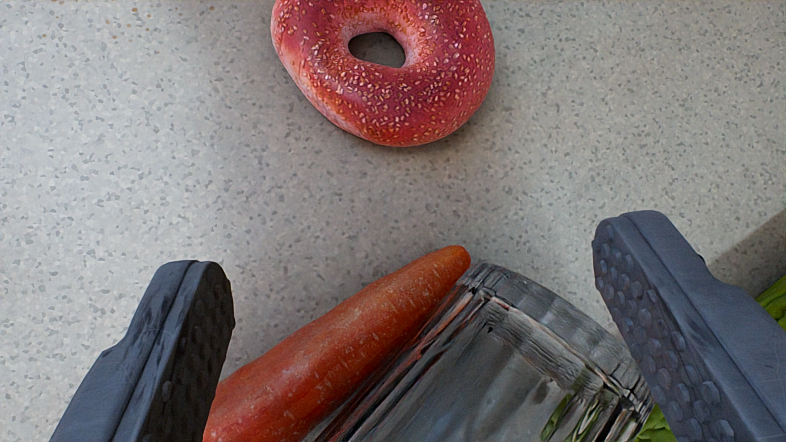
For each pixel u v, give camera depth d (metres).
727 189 0.253
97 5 0.212
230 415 0.173
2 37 0.205
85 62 0.209
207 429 0.171
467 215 0.231
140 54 0.213
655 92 0.251
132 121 0.210
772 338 0.065
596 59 0.247
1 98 0.203
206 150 0.214
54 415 0.198
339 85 0.203
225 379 0.190
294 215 0.218
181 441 0.076
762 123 0.259
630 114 0.247
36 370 0.198
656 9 0.254
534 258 0.234
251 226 0.215
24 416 0.196
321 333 0.188
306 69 0.205
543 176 0.238
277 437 0.176
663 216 0.089
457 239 0.229
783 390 0.059
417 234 0.226
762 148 0.258
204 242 0.212
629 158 0.246
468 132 0.234
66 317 0.201
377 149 0.226
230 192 0.215
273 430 0.174
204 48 0.217
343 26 0.210
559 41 0.244
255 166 0.217
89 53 0.210
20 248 0.200
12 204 0.201
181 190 0.212
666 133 0.250
